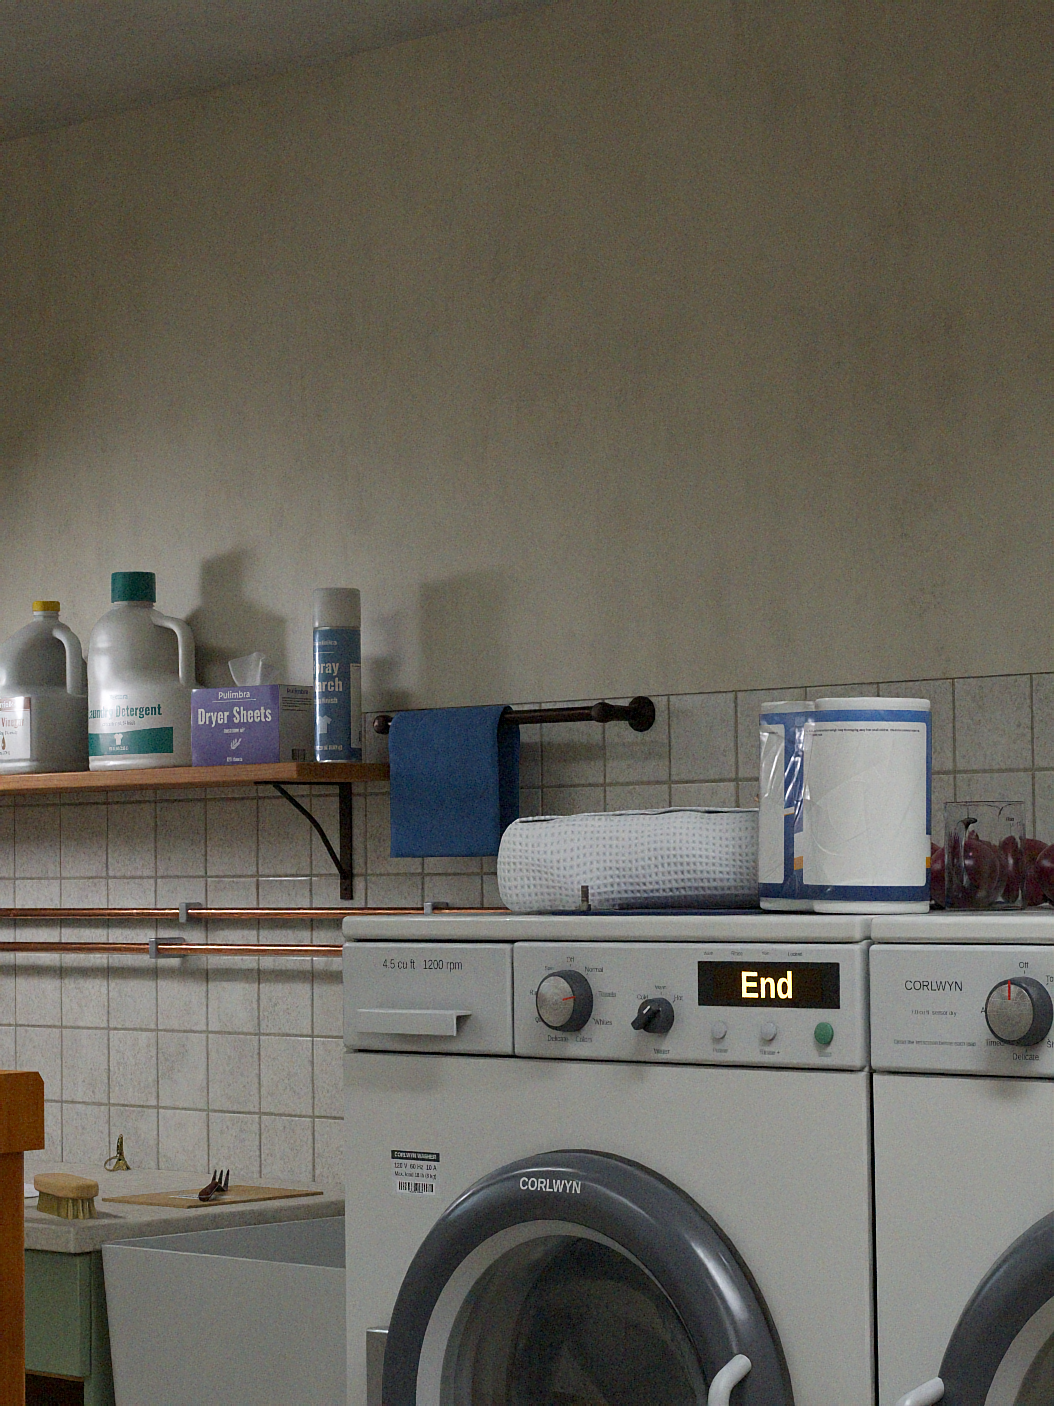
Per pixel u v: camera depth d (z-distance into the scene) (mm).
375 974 3570
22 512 5302
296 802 4712
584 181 4498
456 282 4658
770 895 3329
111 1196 4623
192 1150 4991
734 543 4306
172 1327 4127
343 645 4656
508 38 4601
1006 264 4028
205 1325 4085
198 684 4915
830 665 4195
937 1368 3064
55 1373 4271
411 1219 3530
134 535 5114
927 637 4094
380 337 4758
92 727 4955
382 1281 3557
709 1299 3192
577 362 4499
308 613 4847
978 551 4046
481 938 3471
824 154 4221
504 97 4603
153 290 5098
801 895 3275
